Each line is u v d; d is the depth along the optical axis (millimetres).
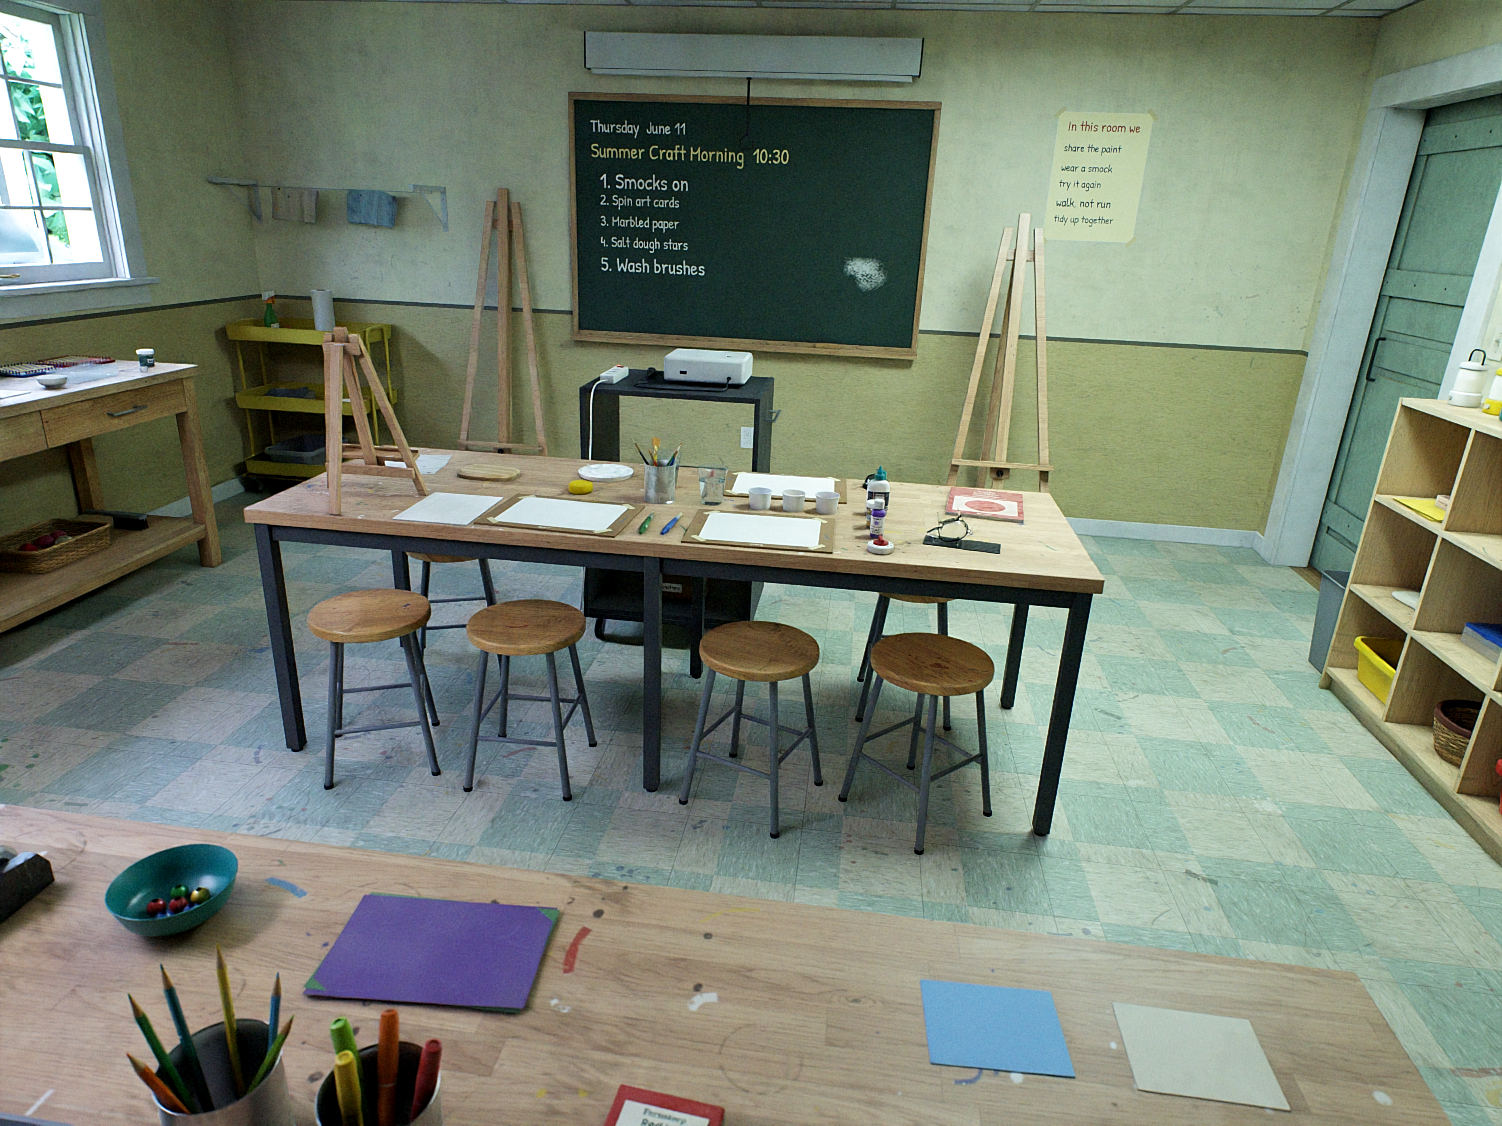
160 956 1009
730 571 2353
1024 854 2406
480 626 2494
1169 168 4332
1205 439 4716
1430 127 3883
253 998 961
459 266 4929
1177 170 4331
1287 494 4503
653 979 1005
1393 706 2938
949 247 4574
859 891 2249
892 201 4526
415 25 4561
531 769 2683
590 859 2321
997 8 4162
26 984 966
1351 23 4053
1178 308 4528
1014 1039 948
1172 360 4611
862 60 4255
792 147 4505
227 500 4936
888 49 4226
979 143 4403
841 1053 925
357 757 2706
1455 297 3624
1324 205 4298
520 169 4722
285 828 2388
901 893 2248
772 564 2313
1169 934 2152
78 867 1136
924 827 2377
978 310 4654
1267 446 4687
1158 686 3329
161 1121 749
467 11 4509
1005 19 4221
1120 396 4701
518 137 4672
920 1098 881
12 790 2493
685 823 2473
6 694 2963
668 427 5070
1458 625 2826
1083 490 4884
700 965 1027
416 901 1095
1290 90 4166
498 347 4882
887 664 2375
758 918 1099
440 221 4805
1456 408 2853
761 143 4518
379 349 5142
